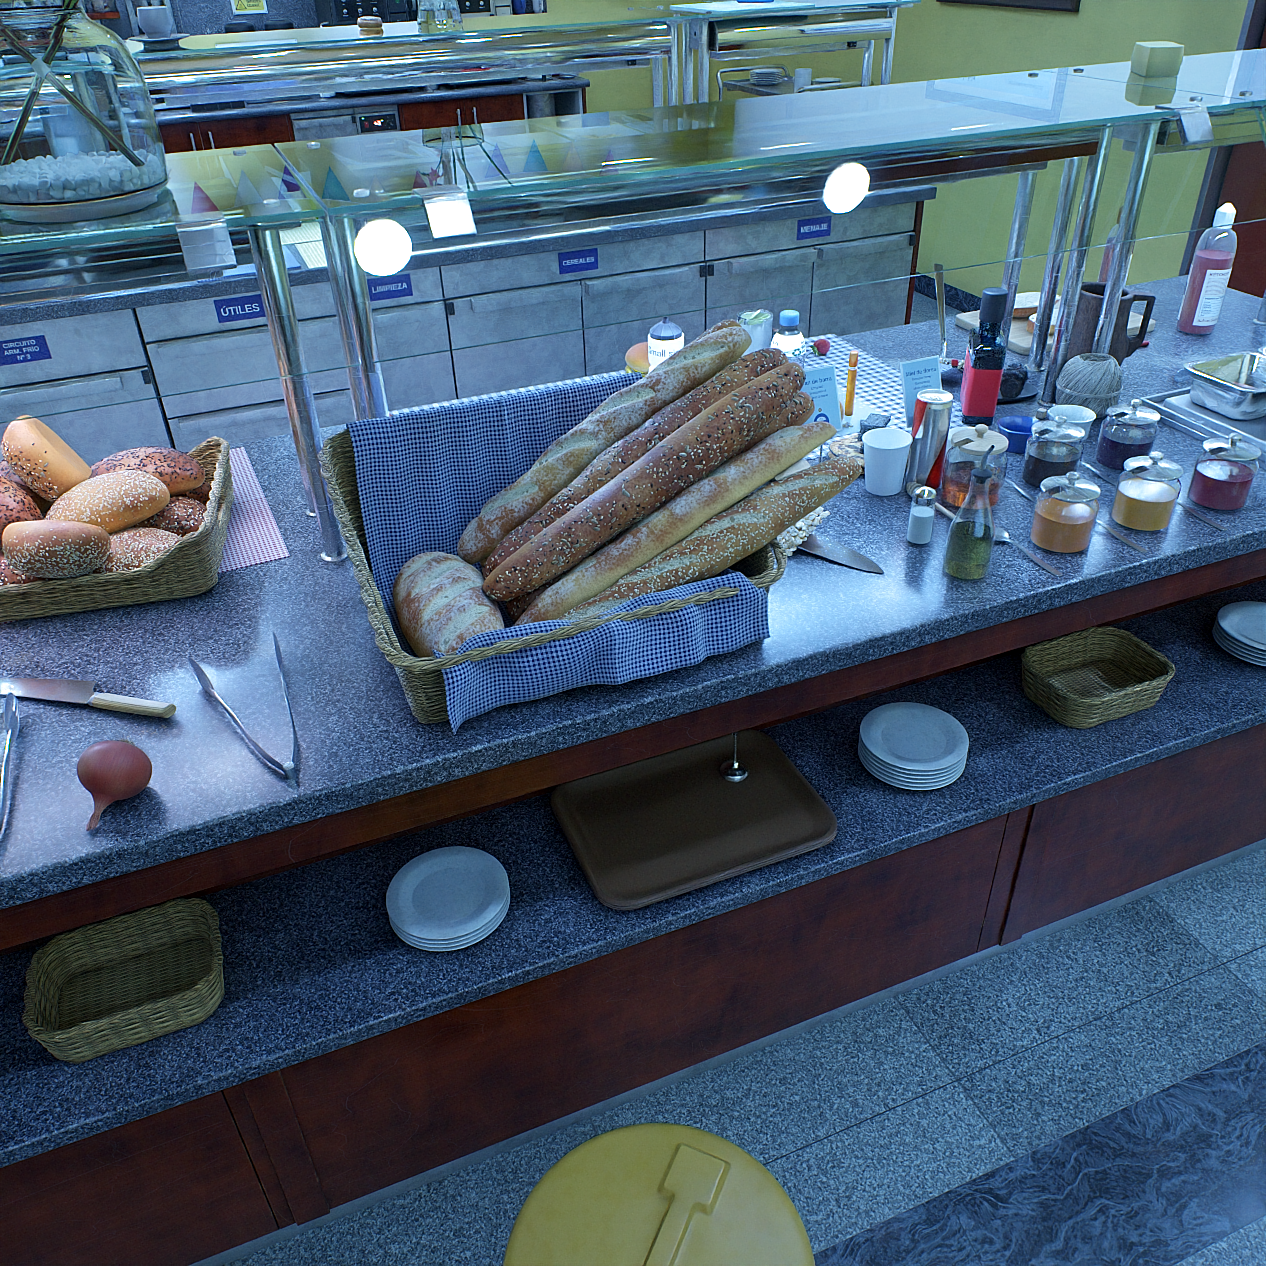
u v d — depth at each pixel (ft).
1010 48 14.944
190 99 8.857
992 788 5.710
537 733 4.114
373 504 4.790
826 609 4.757
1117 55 13.345
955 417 6.489
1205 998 6.336
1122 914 6.880
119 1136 4.511
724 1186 4.170
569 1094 5.623
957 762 5.643
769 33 10.195
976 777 5.786
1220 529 5.236
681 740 4.574
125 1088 4.384
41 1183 4.476
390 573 4.935
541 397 4.900
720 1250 3.971
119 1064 4.478
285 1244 5.315
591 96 22.335
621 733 4.418
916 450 5.567
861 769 5.869
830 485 4.420
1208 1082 5.886
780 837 5.396
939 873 5.905
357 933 5.022
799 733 6.143
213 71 8.643
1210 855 7.050
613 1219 4.078
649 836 5.430
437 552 4.801
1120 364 6.764
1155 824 6.555
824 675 4.711
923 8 16.374
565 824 5.449
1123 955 6.612
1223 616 6.715
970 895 6.148
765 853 5.284
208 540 4.947
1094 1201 5.367
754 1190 4.154
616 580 4.401
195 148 18.105
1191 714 6.175
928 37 16.424
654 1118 5.812
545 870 5.318
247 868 4.031
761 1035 6.053
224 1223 5.072
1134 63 6.052
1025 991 6.416
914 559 5.098
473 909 4.981
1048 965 6.567
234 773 3.955
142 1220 4.838
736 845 5.359
